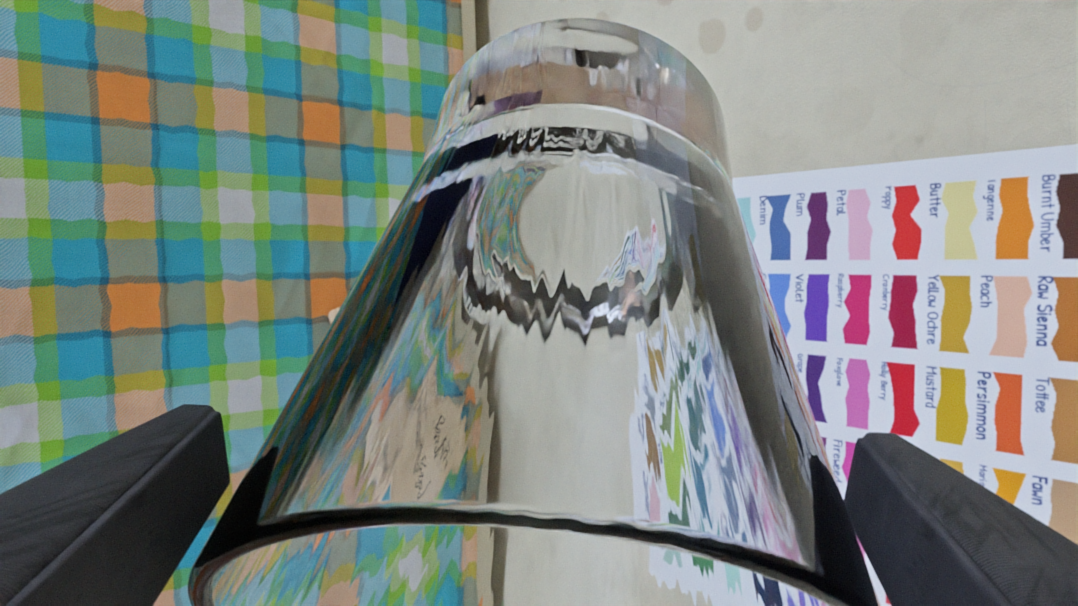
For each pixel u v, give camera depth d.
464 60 0.520
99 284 0.369
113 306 0.374
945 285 0.322
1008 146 0.303
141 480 0.080
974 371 0.315
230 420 0.412
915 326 0.332
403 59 0.486
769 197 0.381
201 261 0.402
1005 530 0.076
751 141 0.389
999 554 0.072
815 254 0.364
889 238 0.338
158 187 0.387
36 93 0.351
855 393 0.353
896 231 0.336
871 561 0.092
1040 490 0.299
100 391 0.370
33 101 0.351
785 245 0.376
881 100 0.339
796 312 0.373
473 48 0.526
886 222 0.339
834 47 0.354
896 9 0.332
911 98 0.329
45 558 0.067
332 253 0.453
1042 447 0.298
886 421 0.343
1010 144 0.302
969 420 0.317
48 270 0.355
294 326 0.437
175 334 0.393
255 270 0.421
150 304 0.385
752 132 0.388
